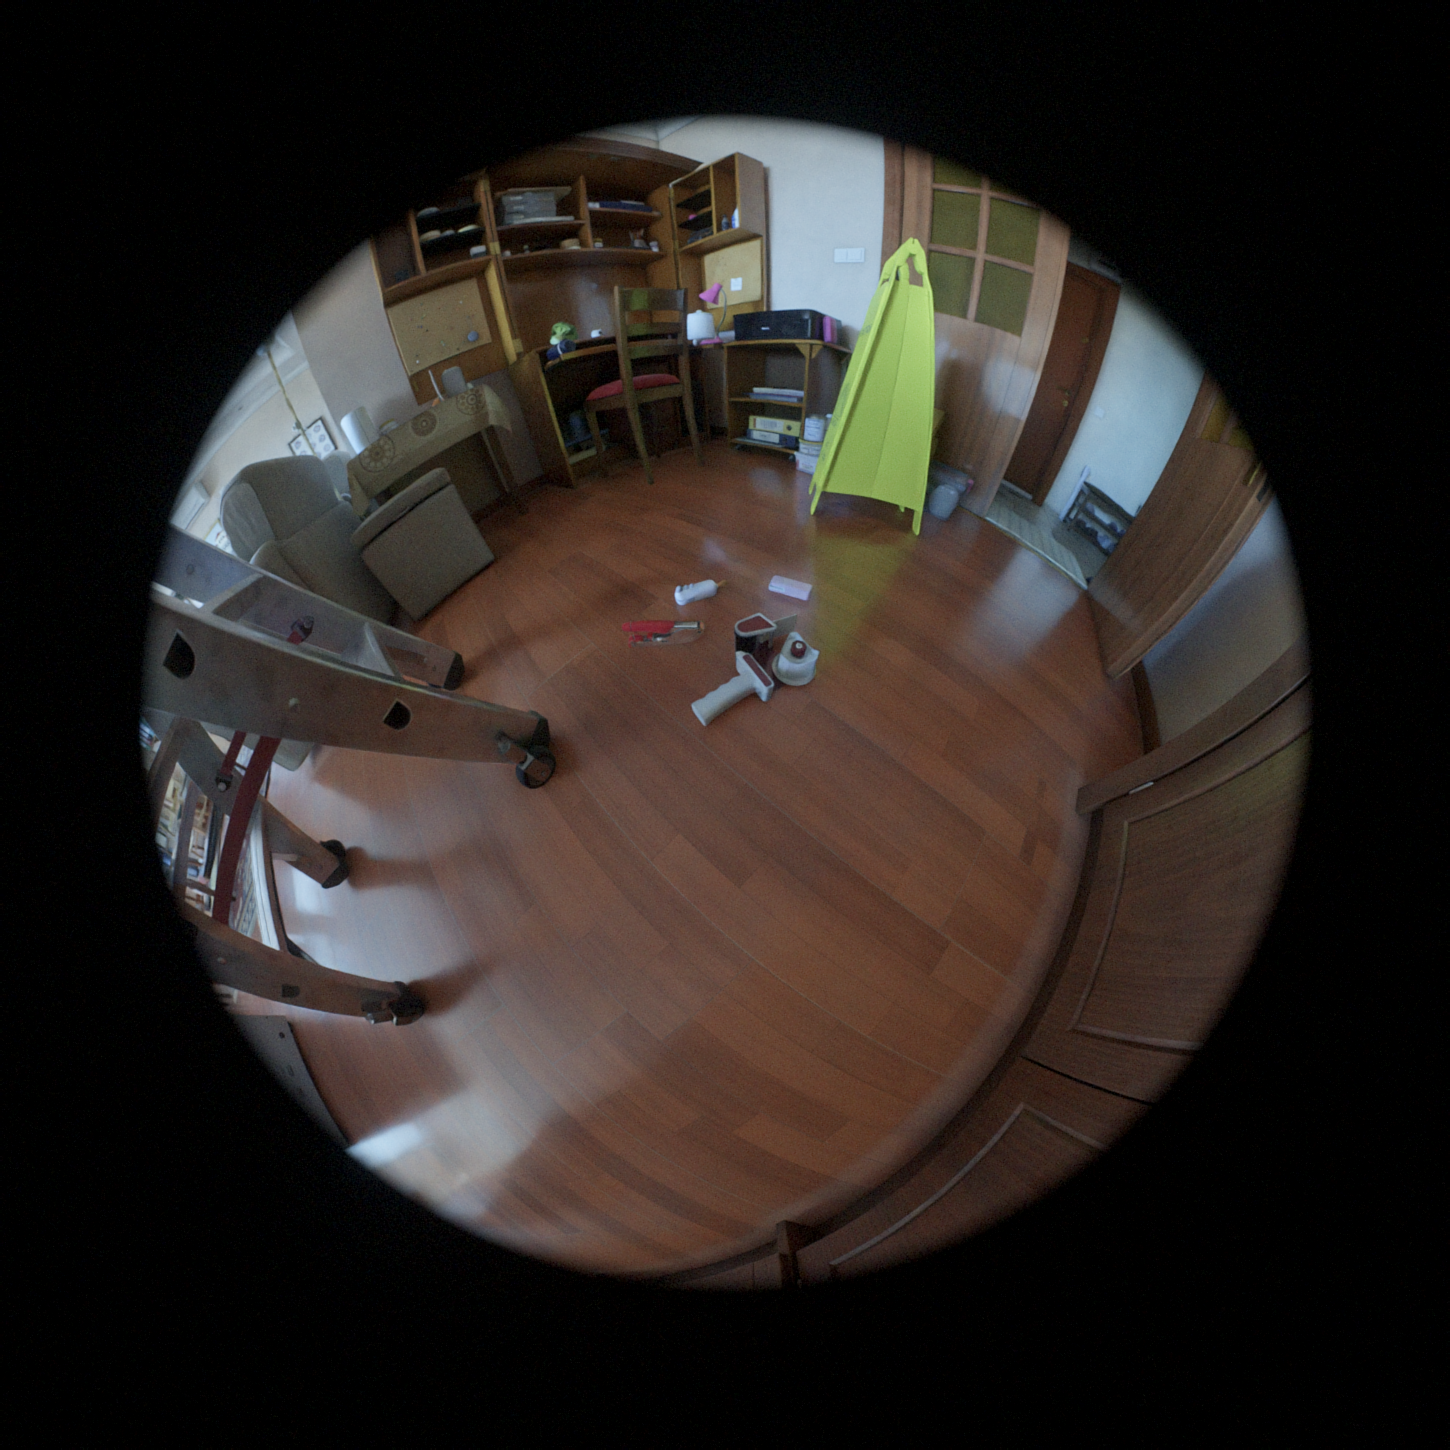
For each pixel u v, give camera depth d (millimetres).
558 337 626
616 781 467
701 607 666
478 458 993
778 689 545
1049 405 789
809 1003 285
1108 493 929
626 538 866
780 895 372
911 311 280
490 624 700
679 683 560
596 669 588
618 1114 175
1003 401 556
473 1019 232
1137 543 397
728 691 495
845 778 455
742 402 1201
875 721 504
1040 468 1215
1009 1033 181
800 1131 158
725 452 1393
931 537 863
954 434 833
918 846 388
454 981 263
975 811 403
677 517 922
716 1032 268
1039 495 1369
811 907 359
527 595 751
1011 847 359
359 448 411
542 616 692
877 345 398
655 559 784
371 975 209
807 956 323
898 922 333
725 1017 280
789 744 490
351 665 165
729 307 823
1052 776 410
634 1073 224
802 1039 255
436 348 365
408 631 752
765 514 910
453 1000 242
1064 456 976
